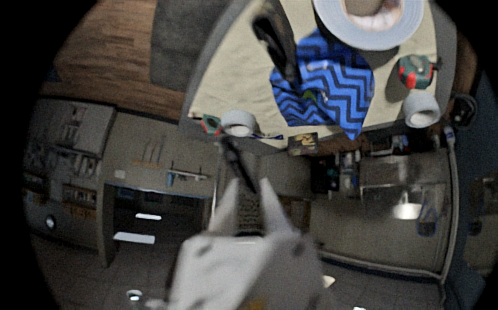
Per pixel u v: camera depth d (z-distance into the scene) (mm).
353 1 64
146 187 1685
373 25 76
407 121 234
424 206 1465
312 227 3480
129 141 1497
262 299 54
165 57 770
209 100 357
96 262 946
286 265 71
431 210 1334
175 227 4515
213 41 168
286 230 118
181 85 1201
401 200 1869
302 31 144
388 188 2107
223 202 142
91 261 874
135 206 5323
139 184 1613
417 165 1317
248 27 144
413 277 1273
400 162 1553
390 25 58
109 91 909
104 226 1191
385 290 1372
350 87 202
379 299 1210
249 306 51
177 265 2077
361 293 1503
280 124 482
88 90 668
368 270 2083
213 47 182
